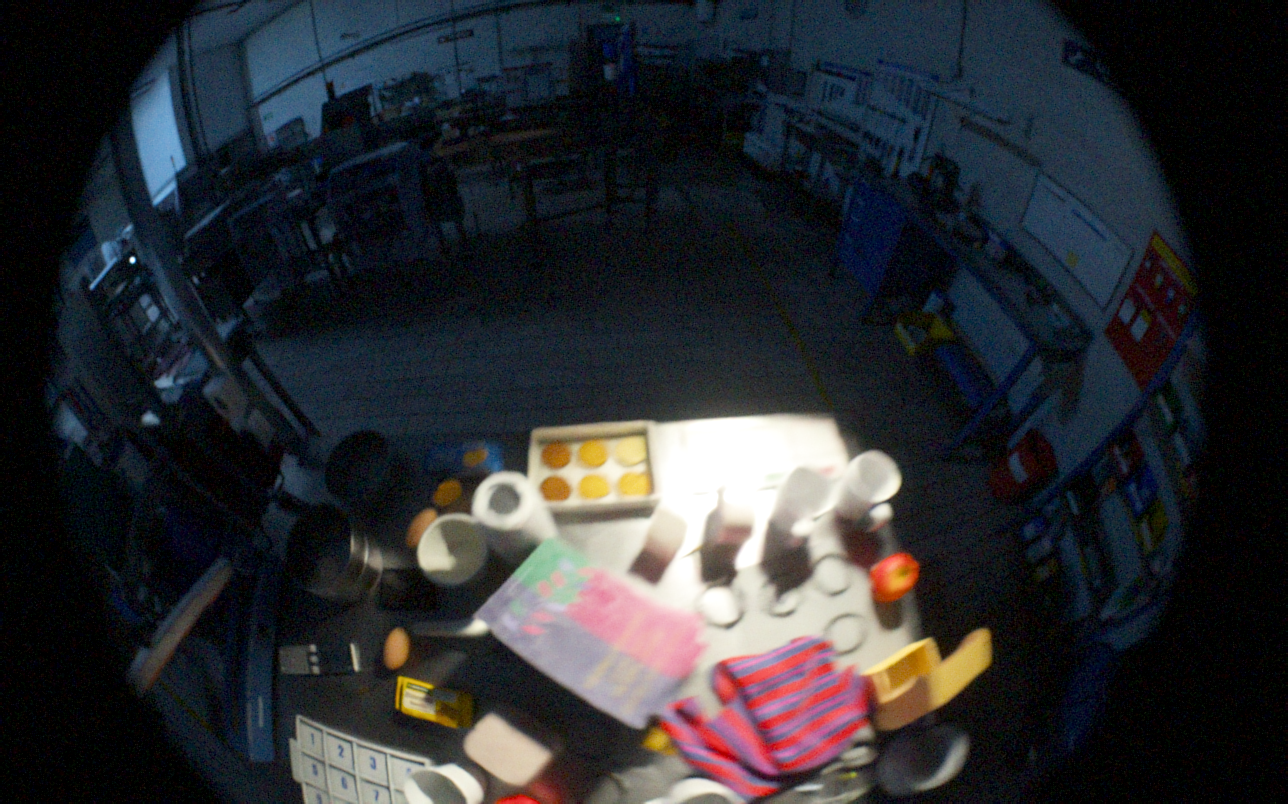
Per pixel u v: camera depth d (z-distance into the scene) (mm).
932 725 259
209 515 783
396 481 613
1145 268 413
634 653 358
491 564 533
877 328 2227
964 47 1003
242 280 2007
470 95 4996
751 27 3710
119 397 475
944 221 1451
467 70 5639
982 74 1001
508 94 2895
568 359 2009
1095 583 560
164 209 2699
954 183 1495
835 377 1936
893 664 394
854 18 1839
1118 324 661
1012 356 1460
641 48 5739
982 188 1427
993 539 1243
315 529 495
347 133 1907
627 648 362
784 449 657
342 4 3432
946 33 1067
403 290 2494
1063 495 869
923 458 1584
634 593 412
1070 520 795
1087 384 912
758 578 515
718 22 4749
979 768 501
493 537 409
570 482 618
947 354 1561
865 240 2075
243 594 362
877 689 348
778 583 508
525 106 3244
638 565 539
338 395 1849
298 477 602
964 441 1414
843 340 2135
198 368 749
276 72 4016
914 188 1768
